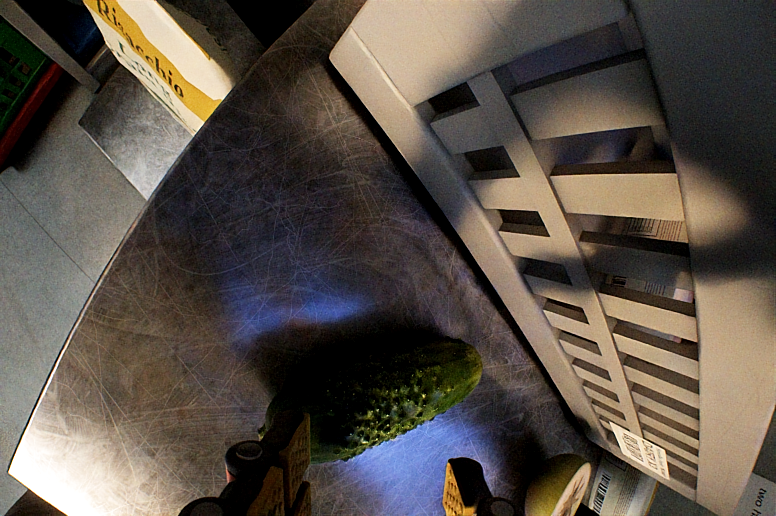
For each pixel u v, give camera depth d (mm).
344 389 147
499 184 137
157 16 328
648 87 62
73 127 686
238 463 81
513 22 73
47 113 641
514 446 261
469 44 89
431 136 143
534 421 270
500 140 117
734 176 53
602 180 93
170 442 140
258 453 86
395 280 188
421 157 159
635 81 63
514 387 249
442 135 141
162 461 138
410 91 126
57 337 718
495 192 144
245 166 145
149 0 315
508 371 243
